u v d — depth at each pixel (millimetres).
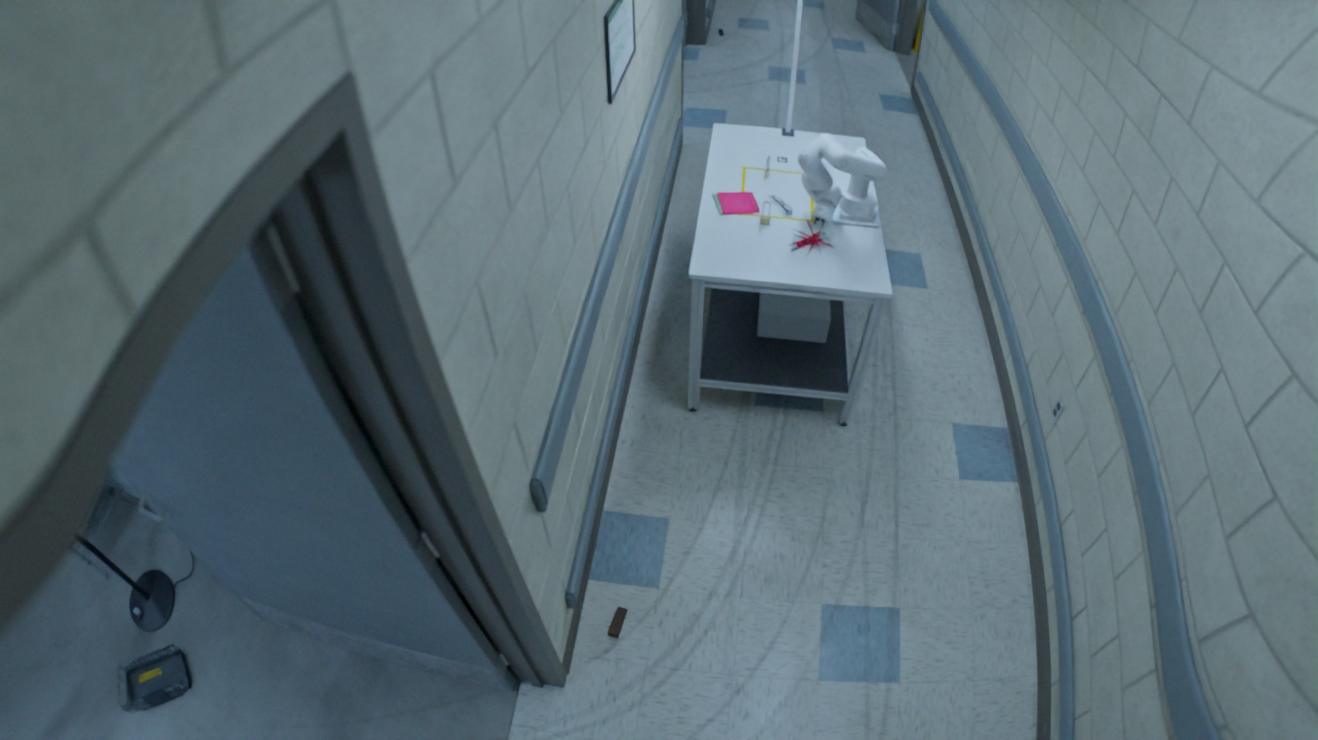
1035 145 2745
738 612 2421
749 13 6449
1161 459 1610
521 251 1425
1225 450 1247
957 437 2924
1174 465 1520
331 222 795
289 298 880
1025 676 2145
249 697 2077
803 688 2211
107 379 377
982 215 3531
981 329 3379
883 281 2428
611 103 2102
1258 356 1133
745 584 2496
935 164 4468
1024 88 2822
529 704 2182
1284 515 1006
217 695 2051
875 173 2415
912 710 2118
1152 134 1650
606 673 2267
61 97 299
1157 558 1486
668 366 3228
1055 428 2455
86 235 343
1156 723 1268
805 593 2463
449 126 987
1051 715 1919
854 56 5734
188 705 1990
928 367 3206
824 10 6624
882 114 4947
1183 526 1405
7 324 286
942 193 4222
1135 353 1848
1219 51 1226
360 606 1775
